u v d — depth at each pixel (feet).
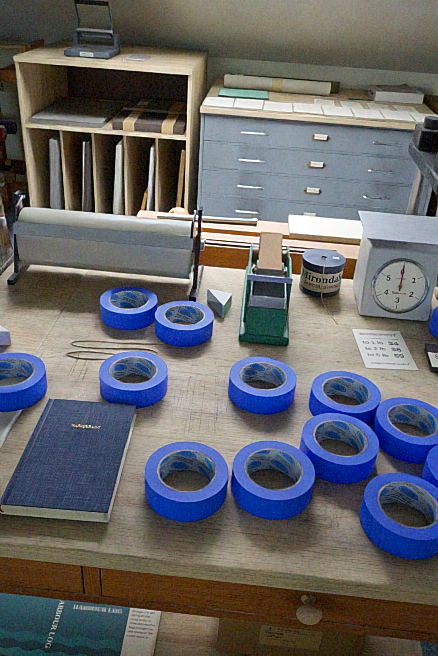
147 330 3.960
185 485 2.817
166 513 2.629
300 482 2.705
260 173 10.532
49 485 2.672
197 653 4.349
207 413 3.273
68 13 11.310
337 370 3.697
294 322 4.163
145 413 3.242
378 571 2.476
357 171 10.372
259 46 11.838
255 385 3.515
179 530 2.593
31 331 3.866
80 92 12.610
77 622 4.476
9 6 11.266
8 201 13.273
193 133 10.861
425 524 2.703
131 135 10.439
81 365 3.582
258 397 3.234
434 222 4.332
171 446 2.854
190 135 10.440
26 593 2.883
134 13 11.092
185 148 10.658
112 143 12.099
